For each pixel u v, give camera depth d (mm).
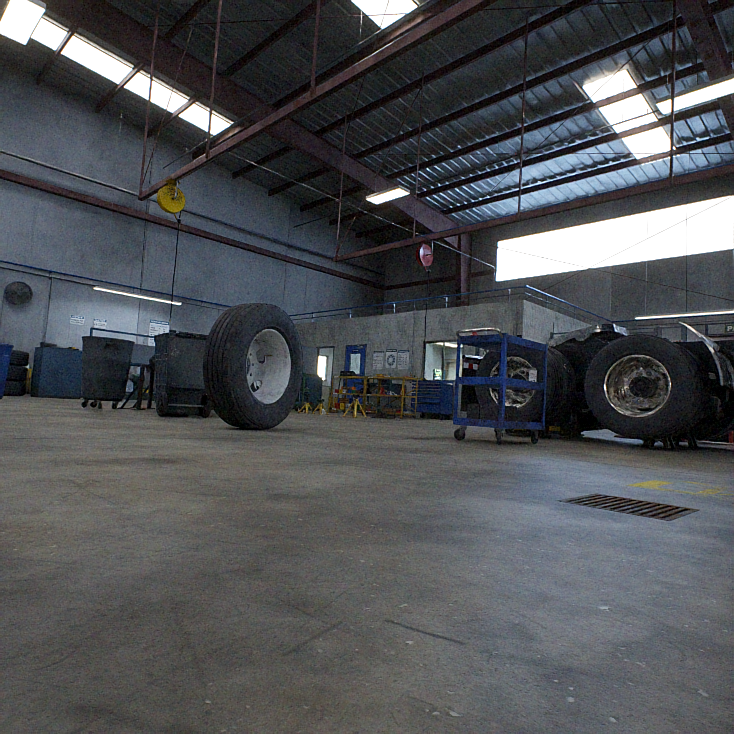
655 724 428
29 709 396
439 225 18894
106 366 6409
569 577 809
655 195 15866
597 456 3538
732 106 10683
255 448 2578
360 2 10305
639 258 15958
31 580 657
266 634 547
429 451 3067
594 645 571
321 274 20921
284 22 11098
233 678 458
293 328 4438
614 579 813
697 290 14837
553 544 1012
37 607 578
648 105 12214
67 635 518
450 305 20870
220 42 11914
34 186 13786
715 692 486
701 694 481
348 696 441
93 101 14845
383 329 15819
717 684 501
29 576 670
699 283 14818
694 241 14954
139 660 478
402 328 15284
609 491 1823
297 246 19660
